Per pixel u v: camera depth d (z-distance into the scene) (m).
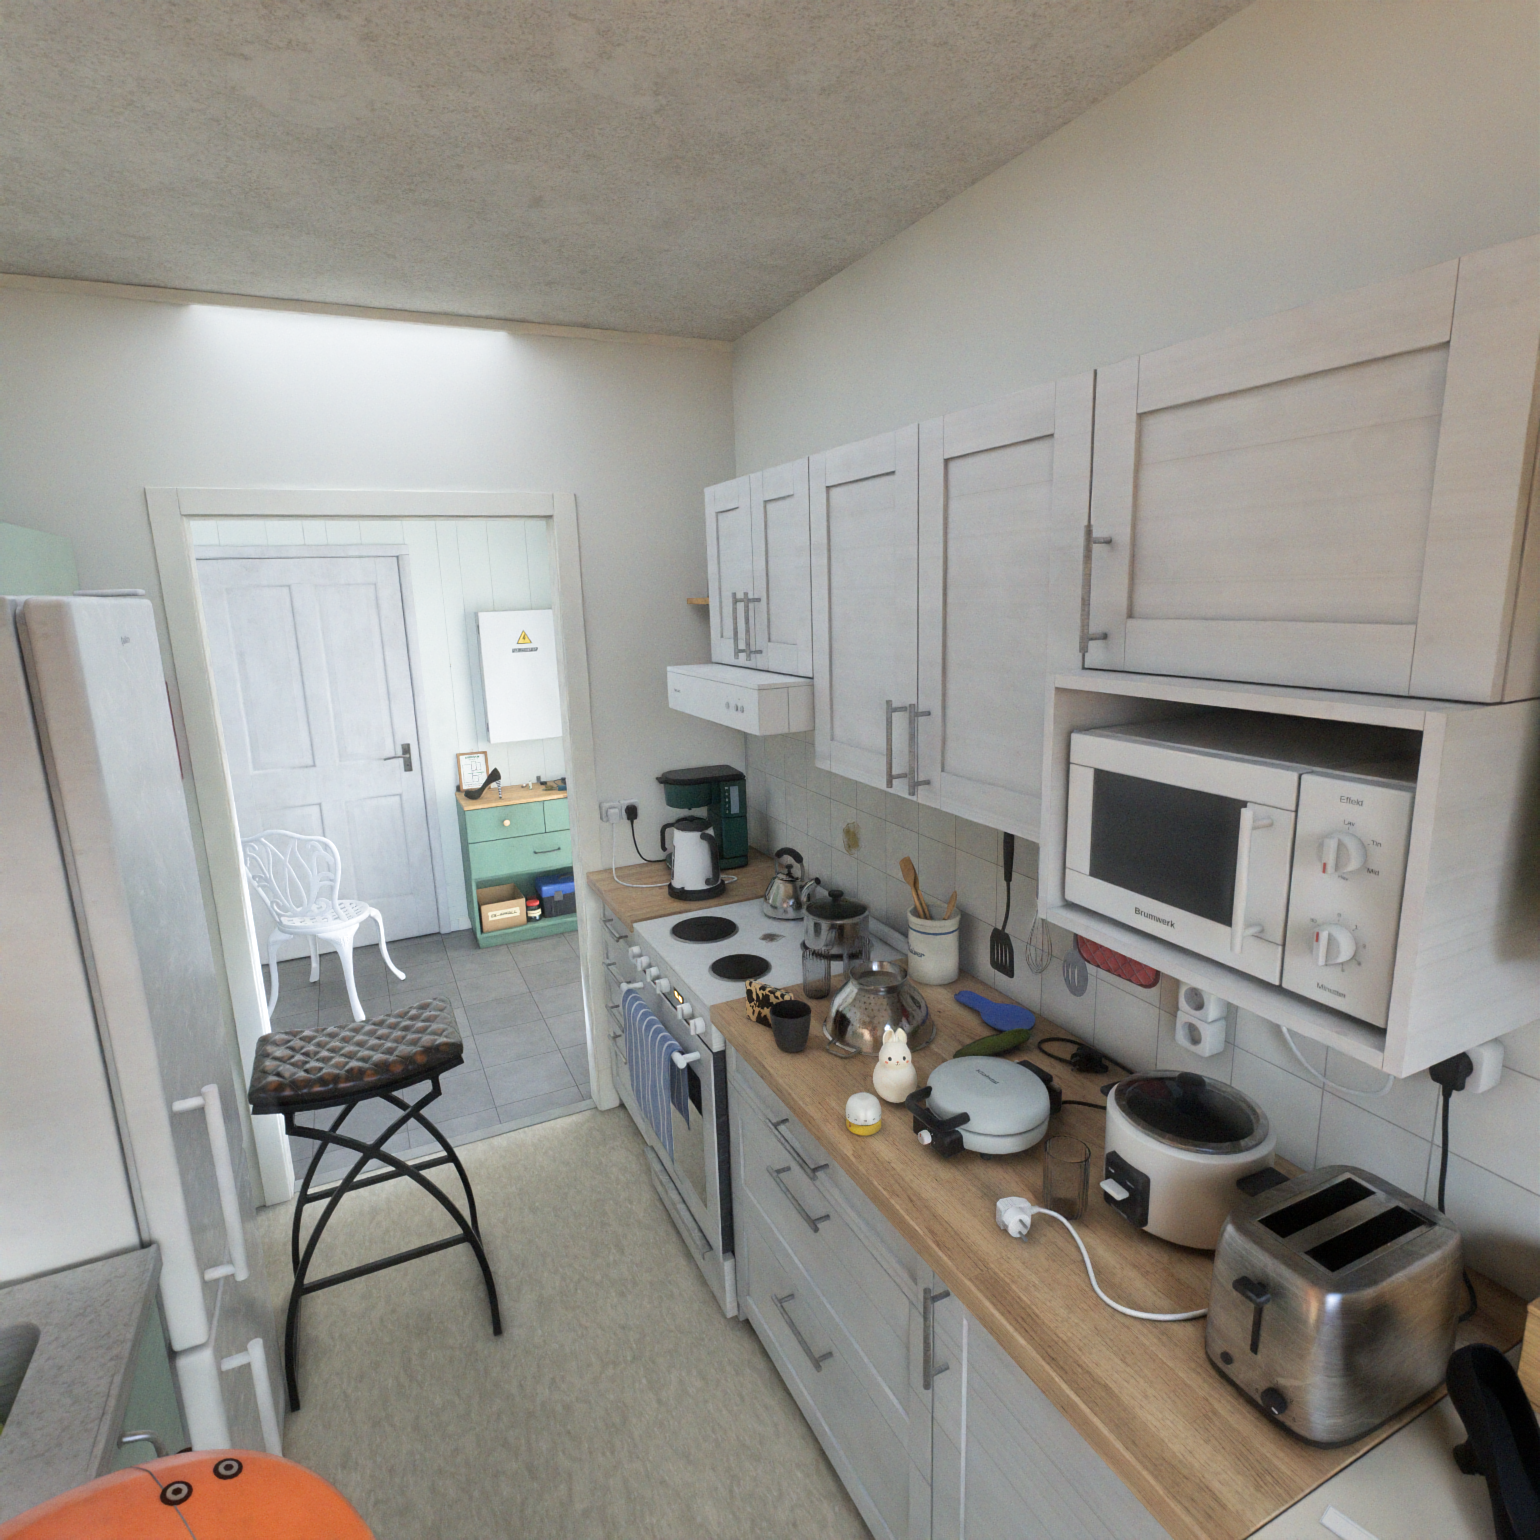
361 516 2.520
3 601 1.126
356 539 4.385
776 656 2.127
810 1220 1.621
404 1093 3.320
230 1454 0.280
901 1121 1.545
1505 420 0.774
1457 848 0.825
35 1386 1.075
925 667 1.588
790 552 2.017
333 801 4.546
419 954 4.613
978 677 1.470
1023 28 1.294
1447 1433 0.958
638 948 2.489
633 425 2.810
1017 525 1.346
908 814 2.271
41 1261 1.269
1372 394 0.875
